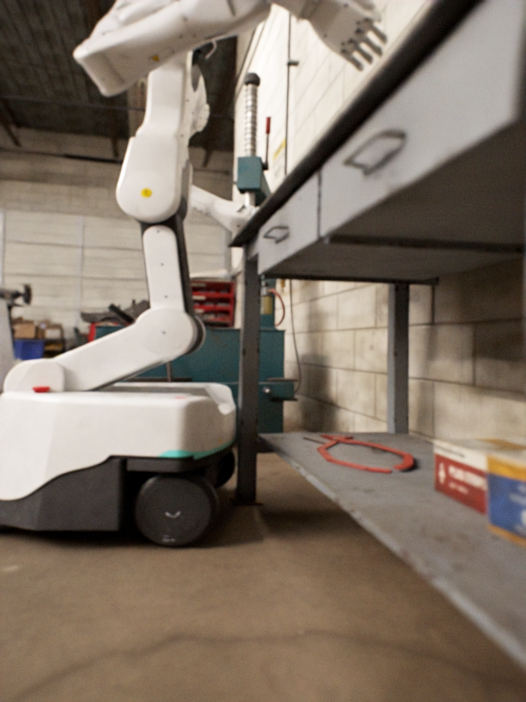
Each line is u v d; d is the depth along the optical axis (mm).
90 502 1145
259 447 1514
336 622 881
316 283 2740
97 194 9173
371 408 2047
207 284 5154
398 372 1616
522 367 1258
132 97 5846
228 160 9722
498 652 840
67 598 955
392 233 828
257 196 2444
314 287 2770
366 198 671
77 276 8973
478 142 456
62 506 1146
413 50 543
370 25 974
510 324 1302
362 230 809
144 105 6065
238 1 968
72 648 818
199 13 983
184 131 1445
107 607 921
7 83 7627
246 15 969
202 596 956
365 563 1110
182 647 810
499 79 433
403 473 1104
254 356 1516
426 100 540
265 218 1225
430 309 1652
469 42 479
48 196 8993
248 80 2238
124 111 8274
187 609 912
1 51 6892
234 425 1402
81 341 8127
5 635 863
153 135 1362
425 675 773
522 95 417
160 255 1381
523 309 1259
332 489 968
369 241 867
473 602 565
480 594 583
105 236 9151
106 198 9205
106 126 8842
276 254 1117
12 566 1089
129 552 1147
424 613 923
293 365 3107
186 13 986
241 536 1246
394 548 720
